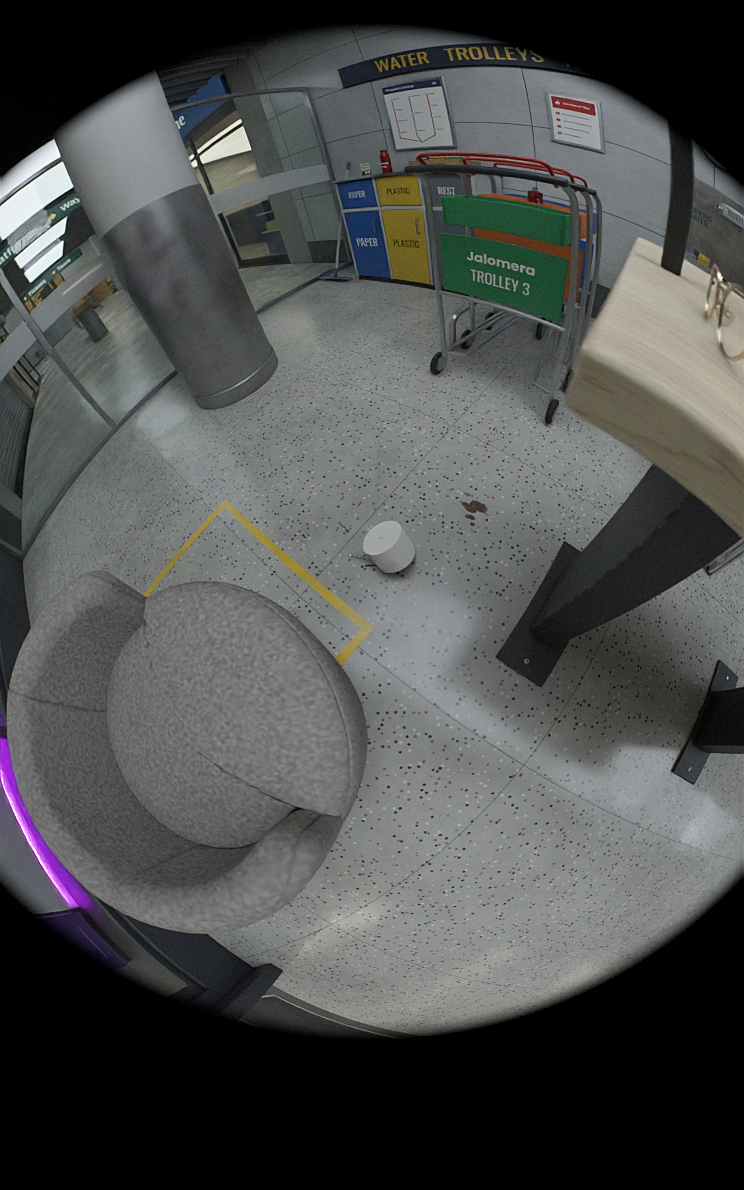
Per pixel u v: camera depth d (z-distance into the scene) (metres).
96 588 0.532
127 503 1.485
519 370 1.423
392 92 0.613
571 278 0.655
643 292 0.103
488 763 0.735
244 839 0.395
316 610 1.047
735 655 0.605
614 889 0.325
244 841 0.394
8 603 1.144
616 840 0.461
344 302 2.086
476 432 1.271
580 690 0.771
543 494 1.093
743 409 0.057
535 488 1.110
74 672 0.495
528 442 1.208
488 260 0.810
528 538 1.030
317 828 0.354
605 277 1.302
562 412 1.257
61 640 0.468
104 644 0.583
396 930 0.446
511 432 1.245
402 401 1.422
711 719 0.513
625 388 0.080
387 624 0.988
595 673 0.782
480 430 1.273
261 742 0.488
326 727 0.502
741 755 0.377
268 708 0.519
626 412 0.086
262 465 1.386
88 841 0.213
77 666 0.507
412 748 0.799
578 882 0.412
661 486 0.340
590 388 0.091
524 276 0.779
